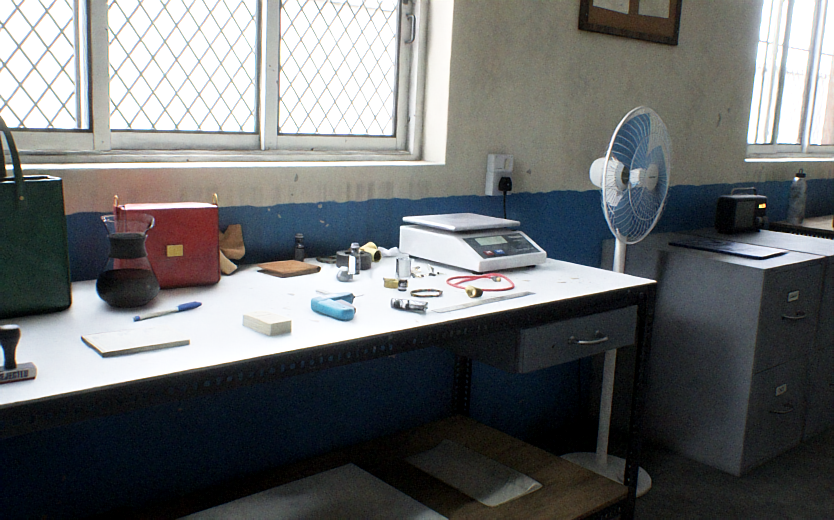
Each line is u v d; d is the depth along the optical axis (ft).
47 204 4.704
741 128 11.792
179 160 6.454
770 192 12.748
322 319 4.924
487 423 9.004
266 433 7.023
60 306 4.797
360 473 6.766
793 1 13.006
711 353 8.925
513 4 8.214
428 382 8.270
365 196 7.334
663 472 8.831
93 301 5.092
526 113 8.611
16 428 3.403
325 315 5.022
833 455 9.517
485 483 6.894
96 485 6.062
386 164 7.454
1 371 3.566
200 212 5.542
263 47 6.950
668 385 9.361
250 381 4.145
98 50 5.917
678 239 10.227
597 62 9.284
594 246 9.822
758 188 12.453
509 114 8.437
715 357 8.893
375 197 7.414
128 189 5.863
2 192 4.526
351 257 6.291
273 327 4.520
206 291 5.505
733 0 11.068
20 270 4.605
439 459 7.325
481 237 6.763
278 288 5.699
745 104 11.757
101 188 5.732
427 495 6.643
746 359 8.628
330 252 7.172
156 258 5.405
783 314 8.871
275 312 5.037
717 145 11.408
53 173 5.499
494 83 8.214
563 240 9.393
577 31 8.957
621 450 9.367
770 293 8.585
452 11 7.689
